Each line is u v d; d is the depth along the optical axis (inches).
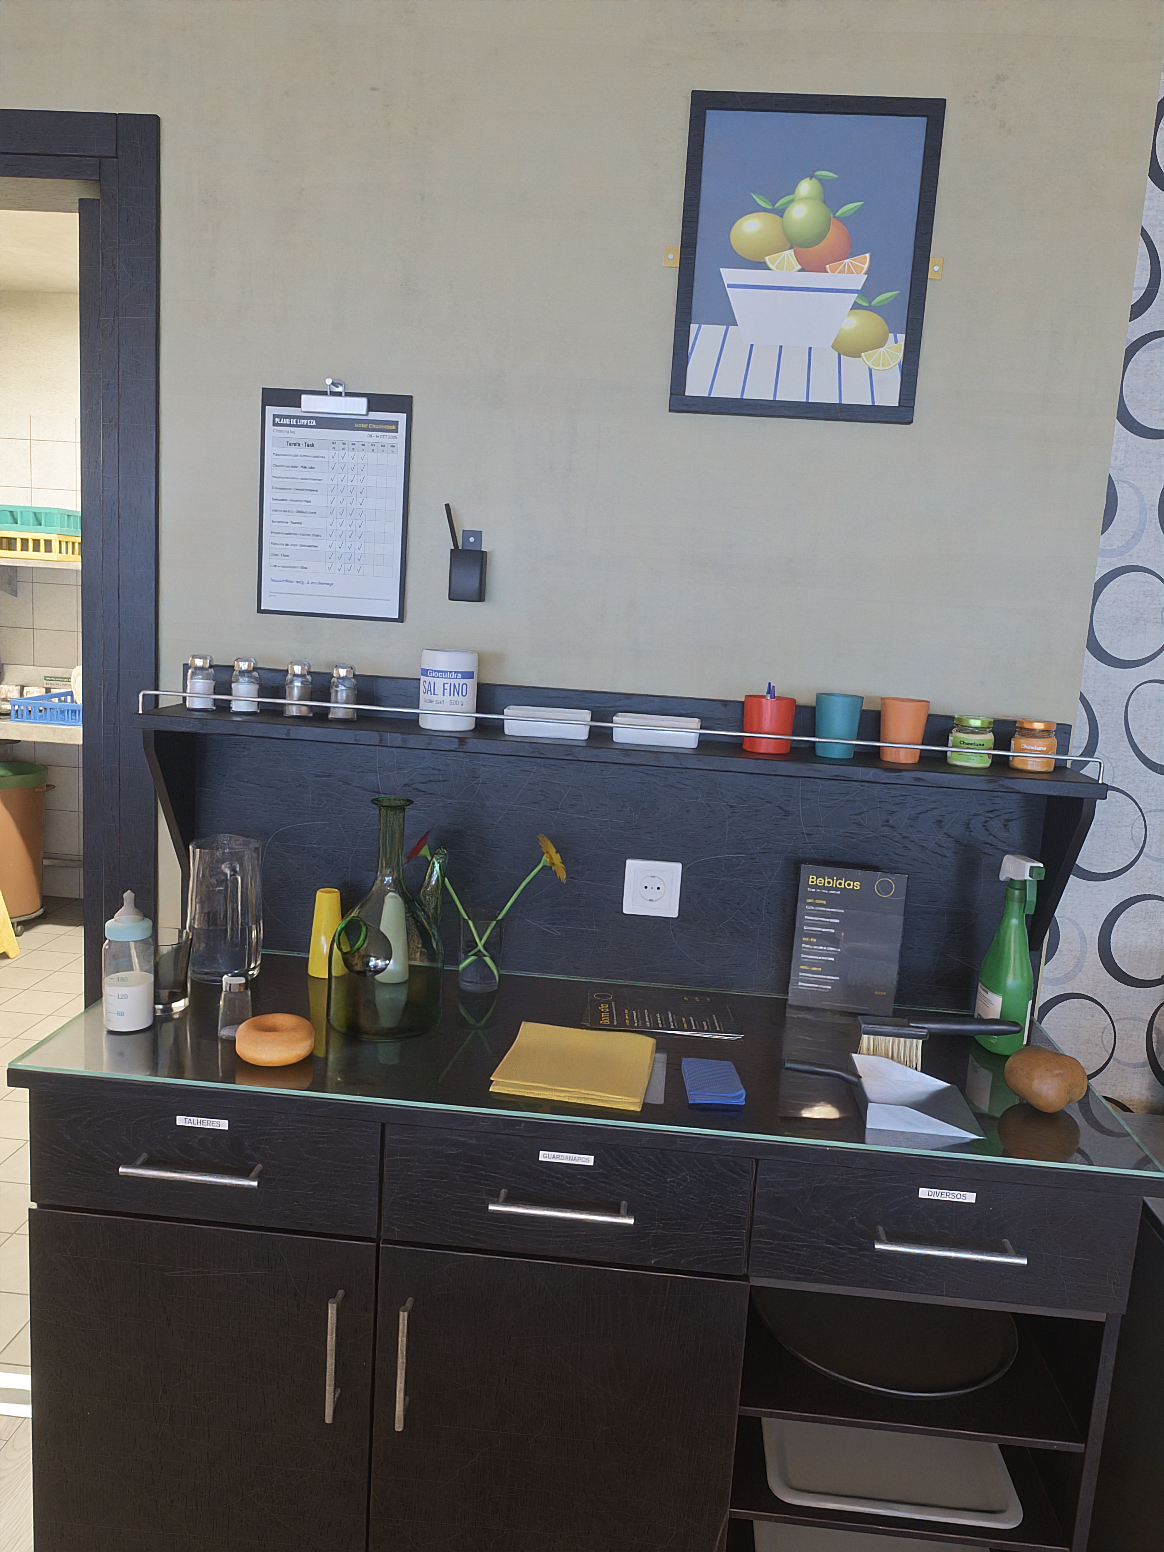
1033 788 58.06
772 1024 62.92
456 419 64.81
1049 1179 48.48
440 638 66.80
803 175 60.98
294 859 68.33
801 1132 50.20
